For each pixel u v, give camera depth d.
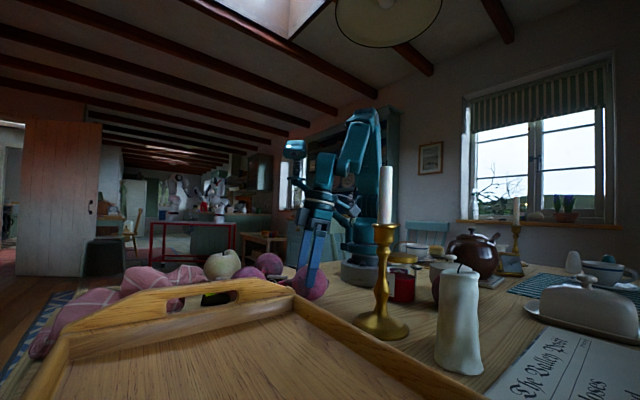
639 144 1.302
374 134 0.591
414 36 0.900
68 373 0.224
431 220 2.257
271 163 4.762
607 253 1.386
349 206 0.517
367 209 0.639
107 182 5.355
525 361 0.282
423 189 2.332
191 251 4.259
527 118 1.816
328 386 0.232
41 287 2.511
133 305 0.284
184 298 0.417
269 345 0.301
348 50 2.149
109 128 4.278
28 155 2.870
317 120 3.733
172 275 0.476
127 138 4.983
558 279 0.737
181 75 2.636
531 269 0.900
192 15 1.794
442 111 2.218
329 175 0.476
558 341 0.333
